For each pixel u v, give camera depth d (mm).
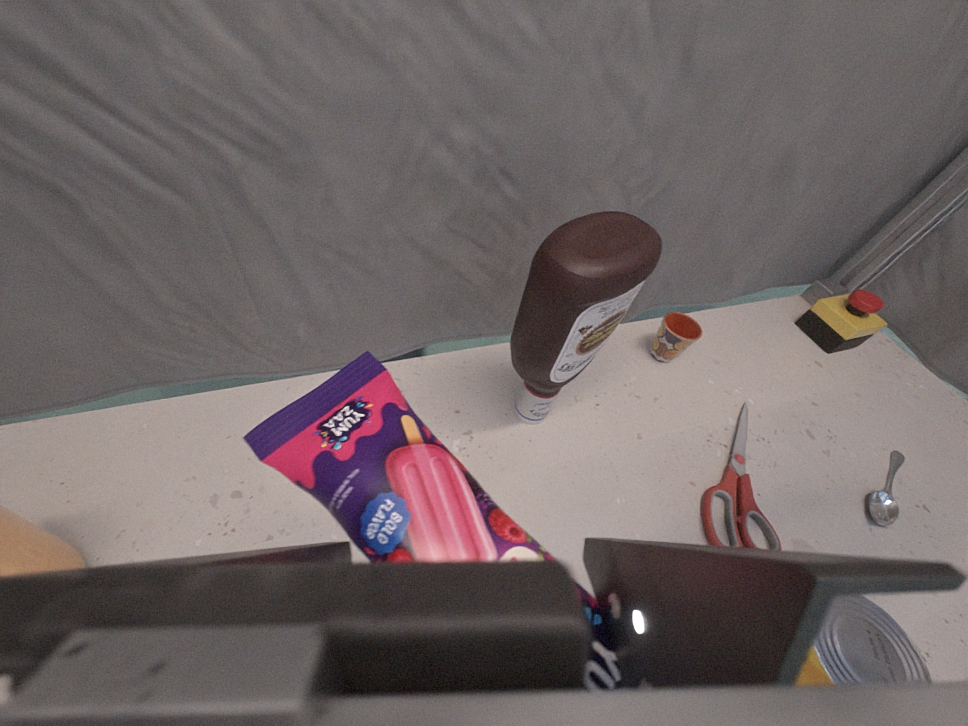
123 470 362
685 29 307
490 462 415
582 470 423
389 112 282
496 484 401
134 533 332
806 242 607
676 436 467
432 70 274
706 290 606
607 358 532
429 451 140
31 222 270
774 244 565
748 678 57
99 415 392
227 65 231
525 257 431
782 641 51
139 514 342
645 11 289
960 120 491
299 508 362
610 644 111
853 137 444
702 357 558
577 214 415
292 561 90
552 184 370
